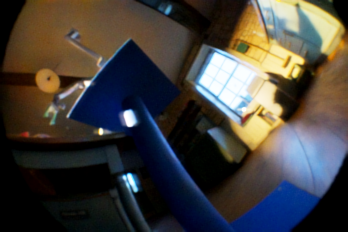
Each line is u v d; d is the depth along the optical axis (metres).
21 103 1.161
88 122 0.494
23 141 0.218
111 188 0.799
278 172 0.463
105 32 1.825
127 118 0.482
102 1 1.450
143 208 2.776
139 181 3.634
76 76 1.917
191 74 3.393
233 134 2.244
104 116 0.537
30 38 0.893
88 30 1.610
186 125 3.065
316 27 0.466
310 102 0.716
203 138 2.079
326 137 0.240
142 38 2.341
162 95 0.702
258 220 0.220
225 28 2.507
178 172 0.310
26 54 0.955
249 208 0.370
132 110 0.490
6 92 0.702
